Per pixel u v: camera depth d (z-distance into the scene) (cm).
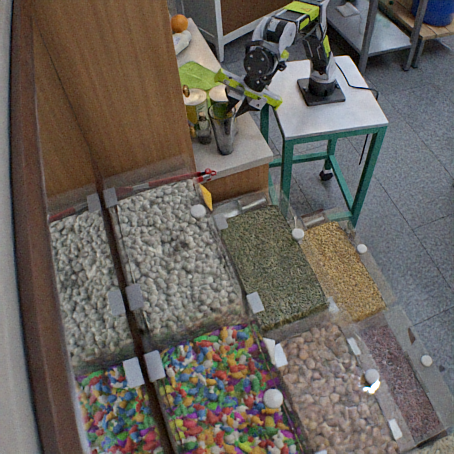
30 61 51.2
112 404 37.3
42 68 56.6
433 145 233.8
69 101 79.0
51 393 25.2
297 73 156.6
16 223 32.5
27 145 39.1
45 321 29.1
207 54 145.8
